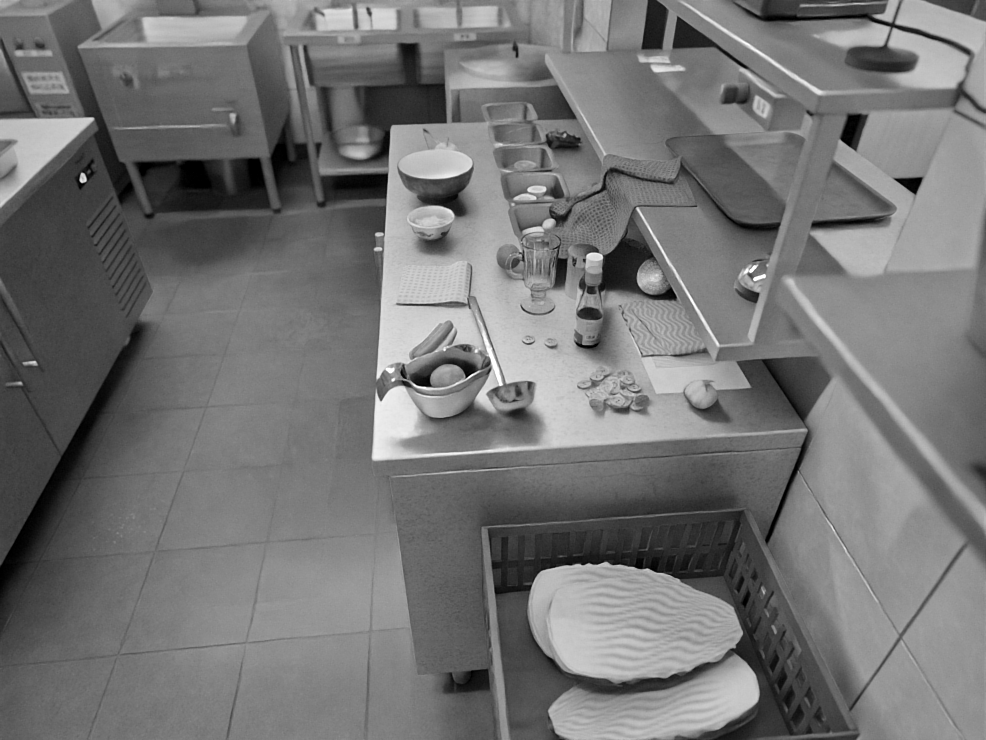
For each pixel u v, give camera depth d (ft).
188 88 10.094
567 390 3.851
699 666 3.419
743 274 3.488
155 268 10.086
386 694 5.156
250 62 9.973
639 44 7.276
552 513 3.834
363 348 8.544
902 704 3.062
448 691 5.172
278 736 4.929
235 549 6.187
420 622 4.404
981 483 1.353
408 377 3.643
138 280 8.359
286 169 12.955
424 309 4.498
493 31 10.161
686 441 3.562
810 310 1.833
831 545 3.534
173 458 7.075
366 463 7.005
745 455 3.673
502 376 3.890
